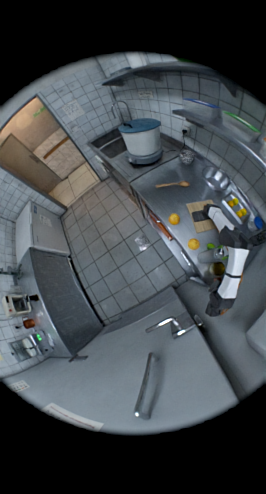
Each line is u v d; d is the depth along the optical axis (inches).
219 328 11.88
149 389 5.30
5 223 44.13
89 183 84.13
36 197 55.00
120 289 60.91
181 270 55.85
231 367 3.83
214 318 15.25
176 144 32.04
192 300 29.73
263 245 18.94
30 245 40.92
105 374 10.29
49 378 9.34
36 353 18.65
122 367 11.54
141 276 59.92
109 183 78.61
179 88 8.51
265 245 17.88
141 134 21.78
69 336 32.08
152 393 4.52
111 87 18.06
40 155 57.85
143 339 19.14
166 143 34.07
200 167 28.55
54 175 87.33
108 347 21.64
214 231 24.27
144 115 29.47
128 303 58.27
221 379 2.53
